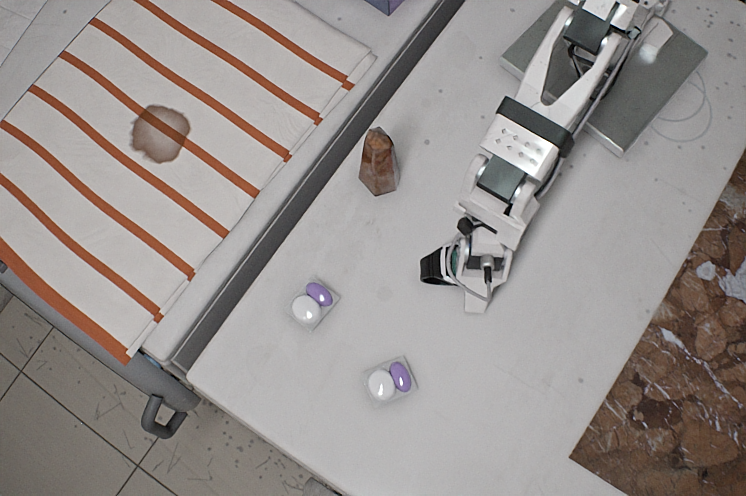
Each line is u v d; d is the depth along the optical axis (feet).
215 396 2.705
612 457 2.595
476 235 2.440
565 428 2.639
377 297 2.788
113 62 3.082
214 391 2.707
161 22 3.129
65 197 2.921
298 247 2.848
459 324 2.753
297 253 2.842
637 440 2.608
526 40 3.005
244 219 2.884
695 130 2.941
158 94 3.034
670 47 2.985
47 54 3.116
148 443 5.836
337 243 2.849
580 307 2.758
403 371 2.656
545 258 2.812
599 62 2.217
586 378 2.686
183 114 3.005
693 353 2.687
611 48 2.211
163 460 5.796
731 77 3.005
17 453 5.825
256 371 2.724
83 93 3.046
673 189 2.875
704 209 2.849
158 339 2.764
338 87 3.014
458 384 2.693
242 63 3.061
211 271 2.831
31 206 2.913
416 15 3.112
